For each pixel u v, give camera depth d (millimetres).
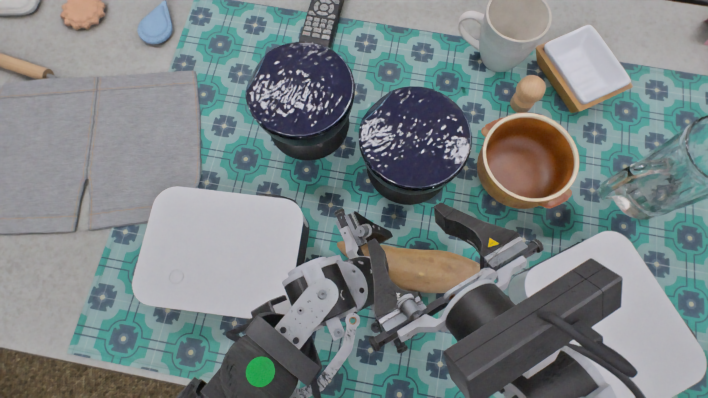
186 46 742
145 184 667
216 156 686
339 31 751
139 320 616
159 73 722
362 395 589
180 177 671
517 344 269
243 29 752
